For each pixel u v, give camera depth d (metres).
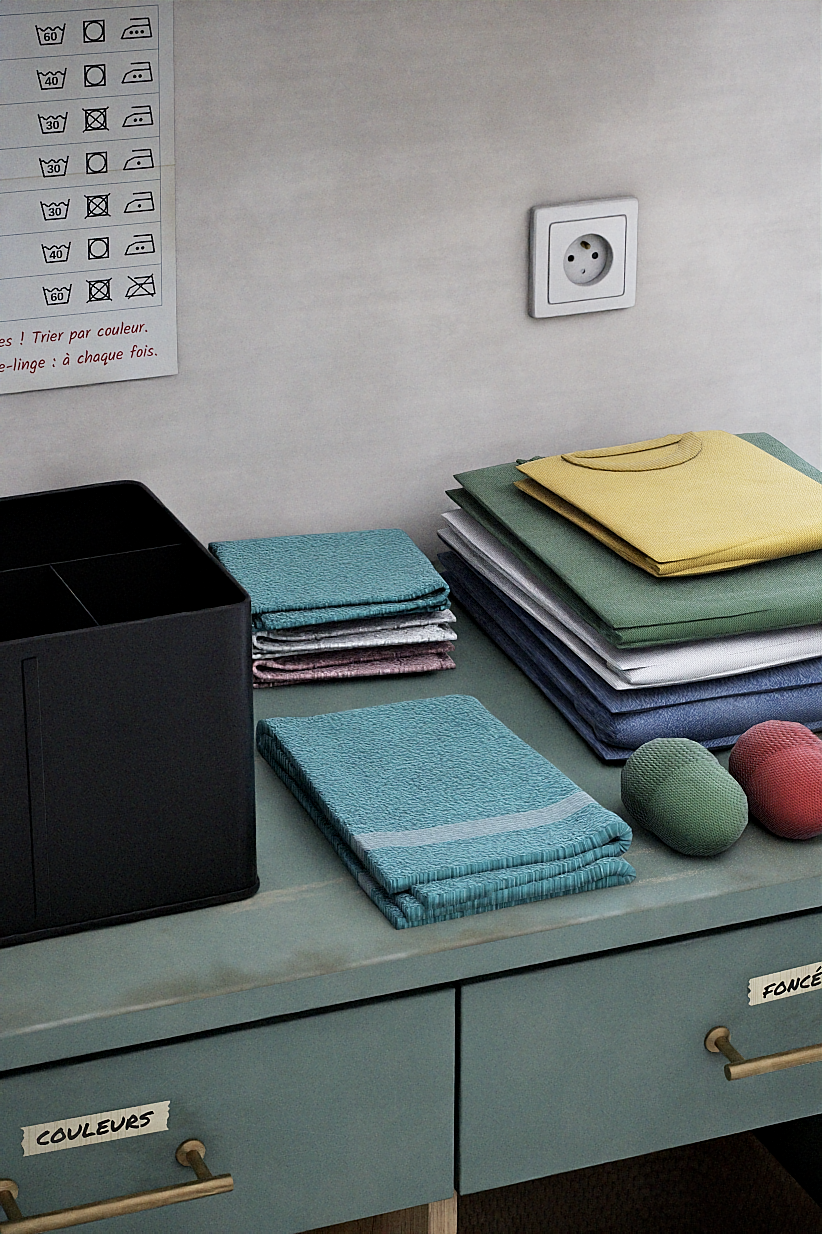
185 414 2.167
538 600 2.057
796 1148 2.402
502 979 1.801
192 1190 1.723
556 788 1.889
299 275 2.160
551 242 2.212
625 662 1.960
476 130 2.169
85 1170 1.741
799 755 1.879
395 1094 1.802
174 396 2.159
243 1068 1.755
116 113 2.063
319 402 2.203
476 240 2.201
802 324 2.330
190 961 1.744
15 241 2.071
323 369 2.194
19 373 2.106
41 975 1.729
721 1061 1.886
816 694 1.999
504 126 2.175
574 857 1.818
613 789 1.942
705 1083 1.888
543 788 1.892
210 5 2.061
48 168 2.060
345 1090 1.788
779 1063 1.849
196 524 2.202
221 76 2.083
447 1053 1.805
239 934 1.773
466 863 1.801
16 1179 1.726
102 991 1.714
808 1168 2.387
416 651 2.101
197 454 2.182
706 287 2.286
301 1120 1.784
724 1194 2.473
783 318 2.322
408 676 2.097
